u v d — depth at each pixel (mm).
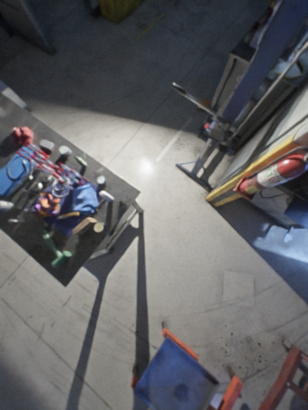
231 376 1363
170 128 2053
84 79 2267
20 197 958
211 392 1262
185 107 2127
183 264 1660
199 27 2478
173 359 1319
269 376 1425
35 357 1486
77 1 2667
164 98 2167
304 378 1418
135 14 2570
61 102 2177
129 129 2059
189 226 1752
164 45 2399
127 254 1692
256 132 1627
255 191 895
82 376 1446
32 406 1400
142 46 2401
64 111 2141
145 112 2117
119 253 1695
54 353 1491
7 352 1499
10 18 2238
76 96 2198
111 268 1661
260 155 922
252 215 1770
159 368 1306
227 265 1651
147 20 2533
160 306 1570
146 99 2167
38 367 1467
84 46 2419
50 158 1017
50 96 2204
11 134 1005
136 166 1933
